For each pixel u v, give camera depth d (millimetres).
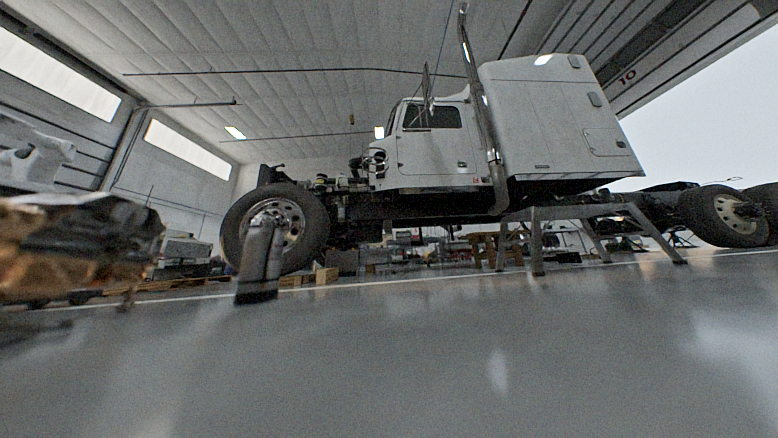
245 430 173
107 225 742
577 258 1739
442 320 438
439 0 4644
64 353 397
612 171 2139
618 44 5178
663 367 219
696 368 214
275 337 404
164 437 171
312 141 9363
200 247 2638
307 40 5289
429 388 212
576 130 2273
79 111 4912
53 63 4551
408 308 568
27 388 270
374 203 2577
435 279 1293
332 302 742
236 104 6592
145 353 367
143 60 5163
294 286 1498
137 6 4200
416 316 483
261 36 5047
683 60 4445
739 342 260
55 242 607
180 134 7297
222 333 456
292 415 187
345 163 10782
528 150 2117
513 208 2717
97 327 604
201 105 6217
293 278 1545
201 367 296
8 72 3988
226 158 9388
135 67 5290
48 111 4457
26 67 4196
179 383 256
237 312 681
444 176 2266
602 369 223
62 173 4585
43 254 572
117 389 252
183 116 6976
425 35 5366
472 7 4762
